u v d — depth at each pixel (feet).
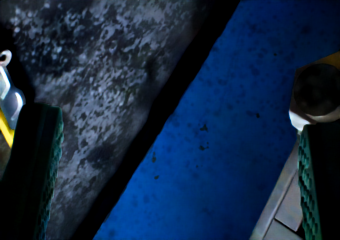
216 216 2.244
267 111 2.253
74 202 2.355
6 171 0.759
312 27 2.254
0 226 0.703
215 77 2.341
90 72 2.144
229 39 2.350
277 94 2.252
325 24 2.241
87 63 2.119
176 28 2.323
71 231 2.410
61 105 2.121
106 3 2.065
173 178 2.323
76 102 2.159
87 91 2.170
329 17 2.240
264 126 2.246
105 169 2.390
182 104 2.365
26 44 1.931
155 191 2.337
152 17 2.223
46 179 0.763
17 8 1.858
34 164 0.764
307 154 0.815
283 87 2.249
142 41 2.240
